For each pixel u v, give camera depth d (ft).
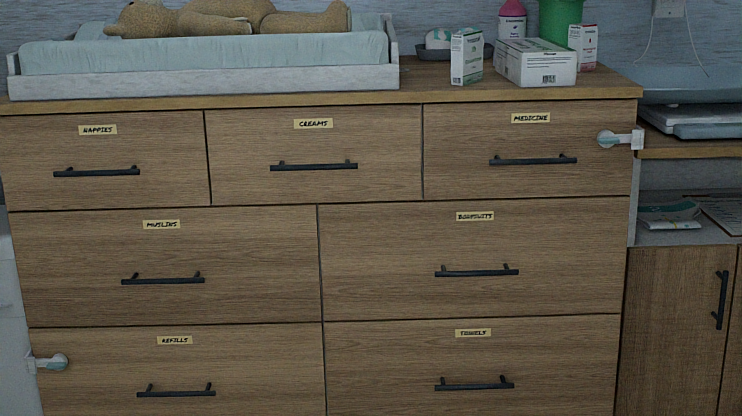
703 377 6.045
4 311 6.018
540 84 5.174
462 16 6.603
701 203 6.564
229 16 5.560
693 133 5.586
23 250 5.477
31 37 6.626
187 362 5.750
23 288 5.565
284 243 5.474
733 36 6.663
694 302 5.850
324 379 5.801
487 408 5.884
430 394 5.844
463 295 5.602
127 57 5.161
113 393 5.826
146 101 5.140
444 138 5.256
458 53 5.214
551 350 5.740
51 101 5.167
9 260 5.898
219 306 5.615
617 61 6.724
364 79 5.166
